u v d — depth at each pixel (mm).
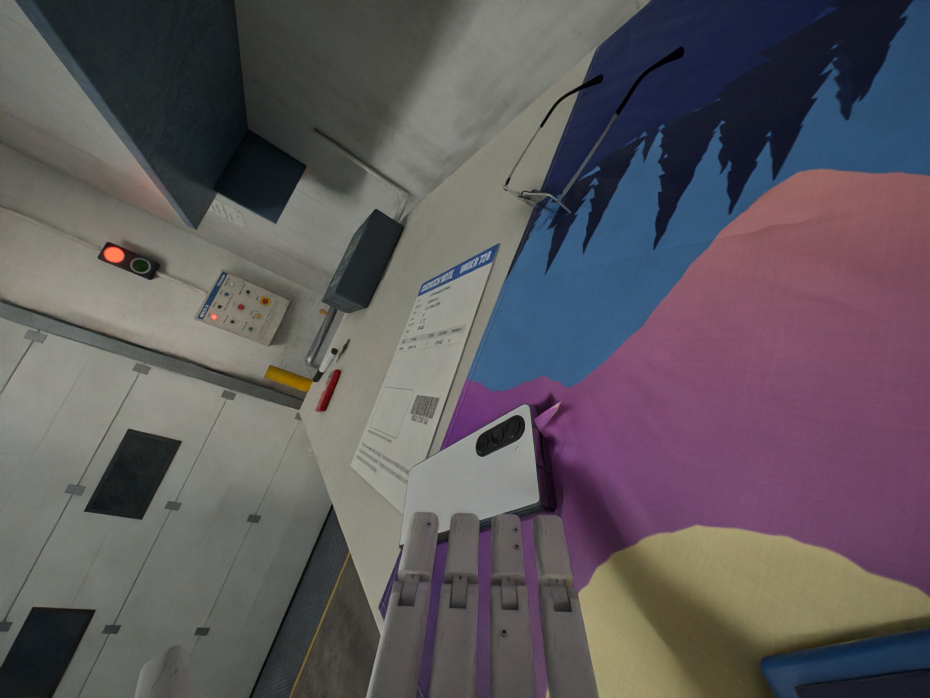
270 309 2870
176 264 2656
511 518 166
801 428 124
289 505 3019
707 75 235
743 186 181
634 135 274
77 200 2374
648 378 180
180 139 638
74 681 2373
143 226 2552
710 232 185
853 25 167
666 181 226
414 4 487
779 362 137
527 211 373
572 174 327
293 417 3011
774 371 137
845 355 122
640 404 178
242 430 2826
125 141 523
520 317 299
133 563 2513
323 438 692
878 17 159
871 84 150
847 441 113
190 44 529
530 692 110
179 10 469
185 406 2636
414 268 658
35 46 952
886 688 81
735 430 140
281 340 3032
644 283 207
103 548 2430
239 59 706
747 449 134
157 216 2547
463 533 160
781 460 124
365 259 862
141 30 423
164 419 2576
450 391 348
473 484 235
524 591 139
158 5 429
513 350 288
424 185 904
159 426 2563
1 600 2192
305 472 3074
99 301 2449
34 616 2267
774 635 108
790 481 120
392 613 131
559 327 253
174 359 2571
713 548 130
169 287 2640
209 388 2707
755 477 128
